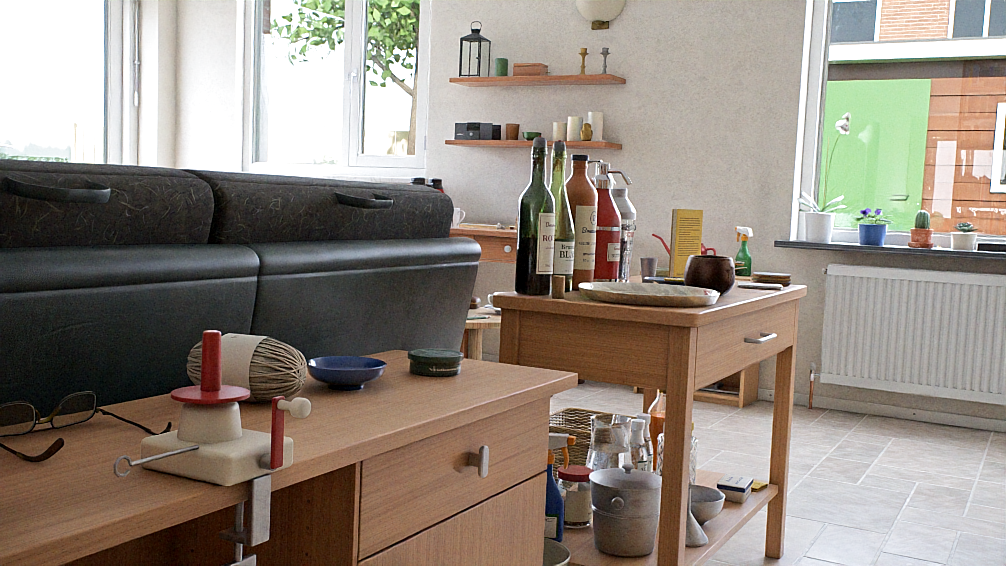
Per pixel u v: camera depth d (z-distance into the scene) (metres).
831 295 4.504
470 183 5.477
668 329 1.859
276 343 1.255
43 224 1.258
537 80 5.037
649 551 2.040
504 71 5.213
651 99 4.969
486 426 1.432
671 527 1.864
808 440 3.978
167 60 6.383
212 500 0.904
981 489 3.383
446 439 1.338
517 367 1.617
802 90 4.664
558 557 1.912
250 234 1.577
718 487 2.446
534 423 1.567
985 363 4.230
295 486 1.211
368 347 1.806
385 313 1.823
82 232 1.310
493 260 4.693
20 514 0.817
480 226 4.992
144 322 1.332
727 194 4.814
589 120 5.012
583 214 2.143
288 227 1.648
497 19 5.349
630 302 1.898
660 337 1.867
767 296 2.240
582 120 5.039
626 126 5.037
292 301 1.584
